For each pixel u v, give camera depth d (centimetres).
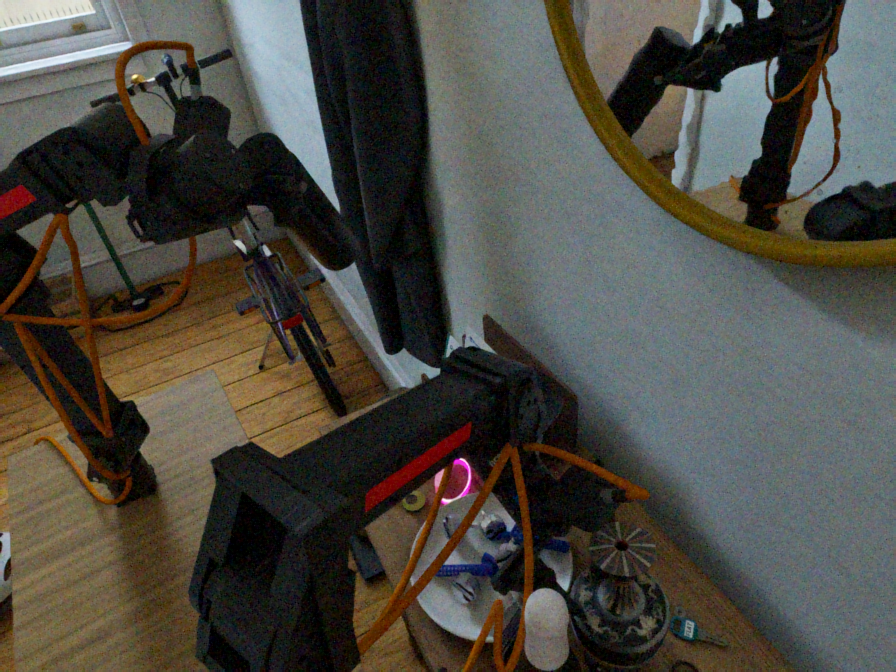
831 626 60.6
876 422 47.5
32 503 88.4
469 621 70.2
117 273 292.3
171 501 85.9
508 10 71.5
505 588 53.1
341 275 234.6
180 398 103.1
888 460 47.8
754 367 57.1
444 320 137.9
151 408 101.9
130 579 76.8
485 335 101.1
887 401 46.0
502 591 53.1
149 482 87.1
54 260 278.6
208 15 255.1
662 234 61.7
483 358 50.3
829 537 56.5
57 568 79.3
